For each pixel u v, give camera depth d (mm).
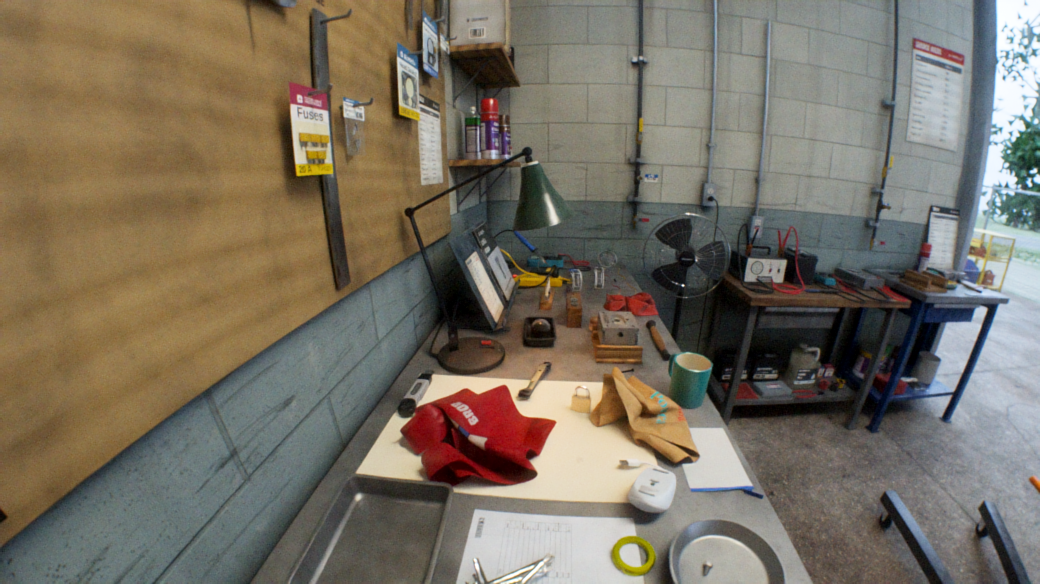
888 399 1558
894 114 1470
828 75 1473
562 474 553
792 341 1984
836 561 1003
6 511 114
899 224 1663
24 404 142
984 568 738
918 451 1414
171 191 271
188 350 297
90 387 195
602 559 408
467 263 1043
